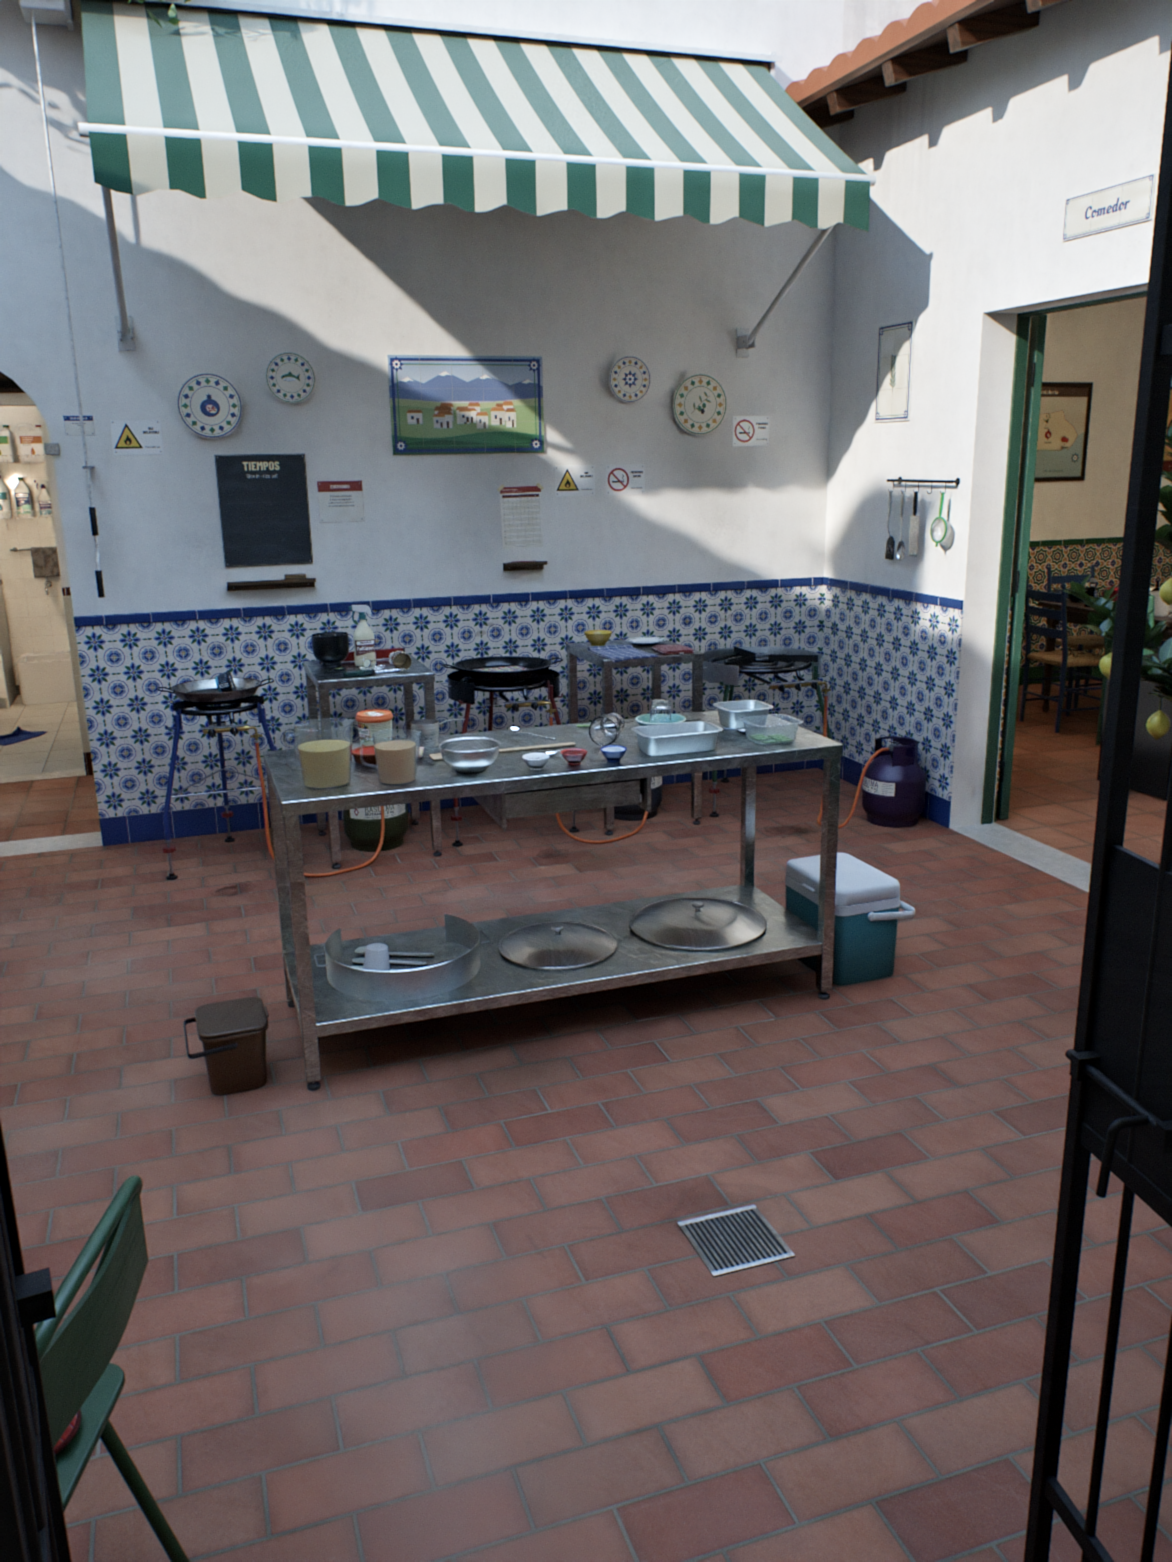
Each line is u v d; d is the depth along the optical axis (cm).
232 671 564.3
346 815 547.9
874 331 587.3
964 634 546.1
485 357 567.9
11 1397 72.2
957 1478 209.1
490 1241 274.5
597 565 611.8
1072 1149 135.8
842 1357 237.5
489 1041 368.7
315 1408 226.9
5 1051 367.5
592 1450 216.3
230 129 418.1
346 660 550.3
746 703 406.8
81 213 500.8
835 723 658.2
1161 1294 253.6
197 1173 302.7
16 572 920.9
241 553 553.1
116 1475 212.6
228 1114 329.8
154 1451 217.7
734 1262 265.3
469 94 482.6
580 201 457.7
